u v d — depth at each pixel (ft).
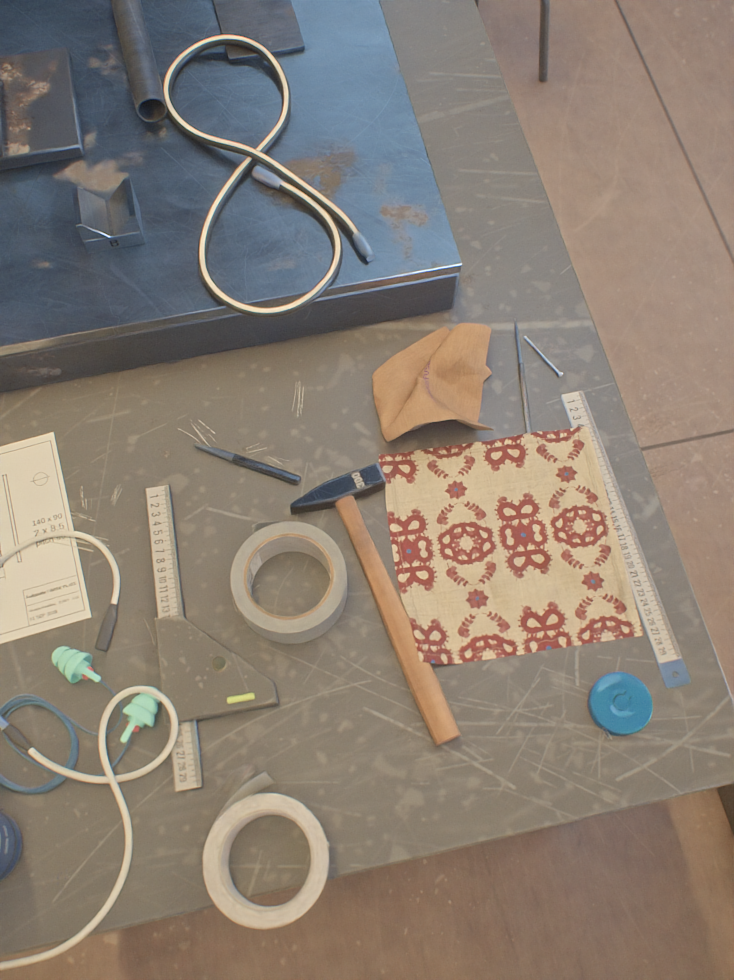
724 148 7.047
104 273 3.096
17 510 3.062
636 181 6.920
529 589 2.962
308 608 2.939
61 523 3.045
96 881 2.628
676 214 6.803
